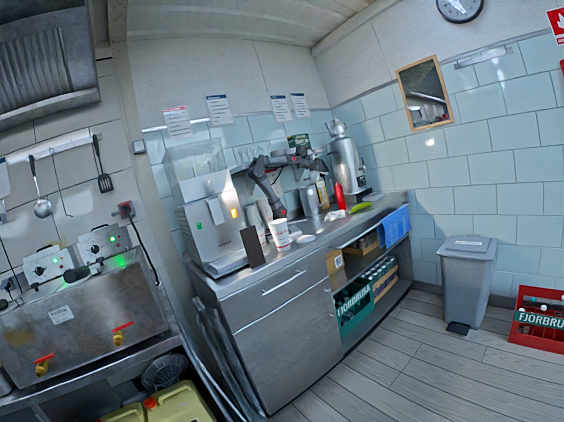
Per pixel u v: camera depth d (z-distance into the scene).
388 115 1.514
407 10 1.041
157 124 1.207
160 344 0.616
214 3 1.021
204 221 1.008
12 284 0.756
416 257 1.692
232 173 1.388
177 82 1.247
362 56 1.474
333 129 1.639
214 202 1.003
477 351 0.949
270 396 0.959
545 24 0.457
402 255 1.737
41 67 0.654
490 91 0.879
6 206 0.769
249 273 0.899
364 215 1.263
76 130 0.965
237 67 1.456
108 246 0.822
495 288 1.161
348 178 1.660
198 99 1.328
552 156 0.698
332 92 1.847
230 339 0.928
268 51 1.585
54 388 0.425
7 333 0.368
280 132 1.662
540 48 0.542
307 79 1.799
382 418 0.849
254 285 0.902
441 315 1.363
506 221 1.028
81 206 1.006
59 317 0.462
